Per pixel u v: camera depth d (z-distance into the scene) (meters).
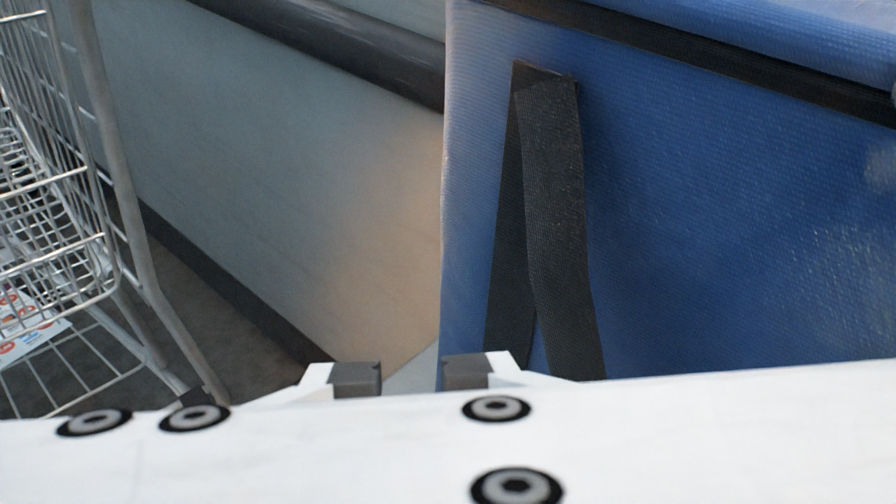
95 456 0.061
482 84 0.217
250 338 1.589
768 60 0.150
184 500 0.051
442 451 0.059
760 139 0.159
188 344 0.987
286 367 1.521
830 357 0.177
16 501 0.052
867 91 0.138
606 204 0.206
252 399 1.444
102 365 1.504
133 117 1.472
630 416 0.065
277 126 1.004
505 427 0.064
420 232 0.874
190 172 1.390
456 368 0.115
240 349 1.559
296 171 1.037
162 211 1.696
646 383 0.075
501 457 0.057
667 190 0.187
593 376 0.199
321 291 1.217
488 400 0.070
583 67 0.185
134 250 0.856
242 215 1.303
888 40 0.129
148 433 0.066
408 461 0.057
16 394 1.428
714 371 0.210
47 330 1.215
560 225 0.192
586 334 0.195
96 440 0.064
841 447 0.056
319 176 0.992
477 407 0.068
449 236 0.277
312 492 0.052
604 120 0.190
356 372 0.115
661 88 0.171
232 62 1.000
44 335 1.202
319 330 1.330
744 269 0.181
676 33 0.162
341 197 0.977
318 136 0.933
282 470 0.056
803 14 0.138
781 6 0.141
